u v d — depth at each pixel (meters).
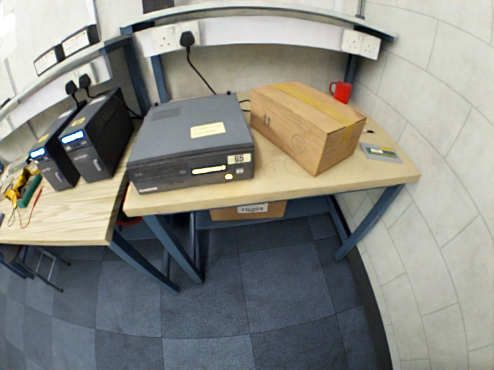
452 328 0.312
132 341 0.814
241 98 0.820
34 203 0.490
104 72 0.485
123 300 0.971
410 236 0.629
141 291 1.024
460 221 0.376
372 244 0.903
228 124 0.501
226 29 0.478
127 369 0.689
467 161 0.333
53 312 0.794
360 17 0.547
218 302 1.013
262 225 1.337
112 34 0.528
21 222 0.436
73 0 0.296
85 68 0.425
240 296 1.037
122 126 0.643
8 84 0.382
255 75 0.834
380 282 0.819
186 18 0.573
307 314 0.955
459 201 0.381
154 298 1.004
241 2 0.380
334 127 0.419
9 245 0.578
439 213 0.475
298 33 0.505
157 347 0.815
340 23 0.627
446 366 0.248
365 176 0.512
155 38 0.434
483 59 0.142
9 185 0.575
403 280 0.651
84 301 0.916
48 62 0.380
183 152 0.422
